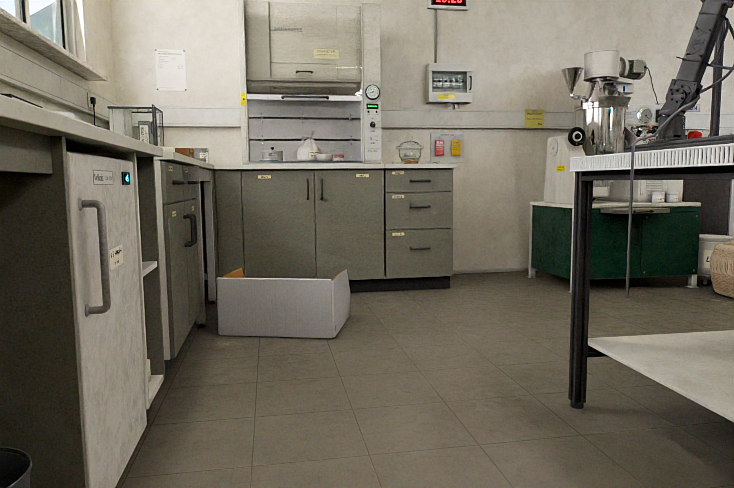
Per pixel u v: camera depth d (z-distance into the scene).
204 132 4.232
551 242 4.095
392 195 3.840
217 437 1.710
